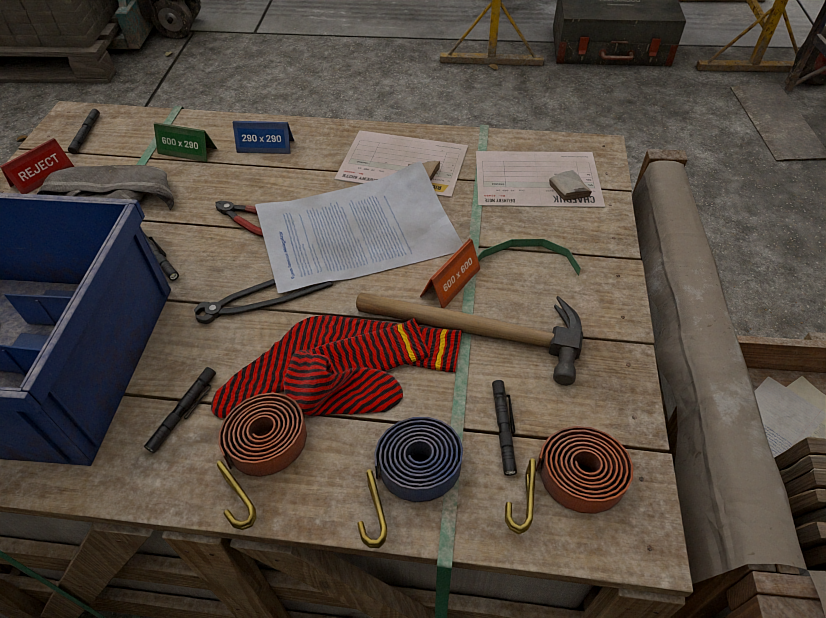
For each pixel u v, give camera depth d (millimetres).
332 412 787
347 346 838
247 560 817
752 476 741
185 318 894
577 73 2721
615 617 732
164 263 943
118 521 711
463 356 842
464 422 779
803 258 1992
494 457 748
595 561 670
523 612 906
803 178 2242
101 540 771
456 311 861
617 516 701
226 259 969
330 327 866
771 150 2342
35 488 734
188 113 1227
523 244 972
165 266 939
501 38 2930
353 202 1049
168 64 2824
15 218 836
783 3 2481
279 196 1063
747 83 2644
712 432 788
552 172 1088
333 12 3125
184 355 853
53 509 717
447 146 1141
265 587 909
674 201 1052
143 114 1227
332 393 795
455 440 723
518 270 944
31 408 629
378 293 919
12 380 824
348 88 2676
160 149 1137
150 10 2831
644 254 1075
